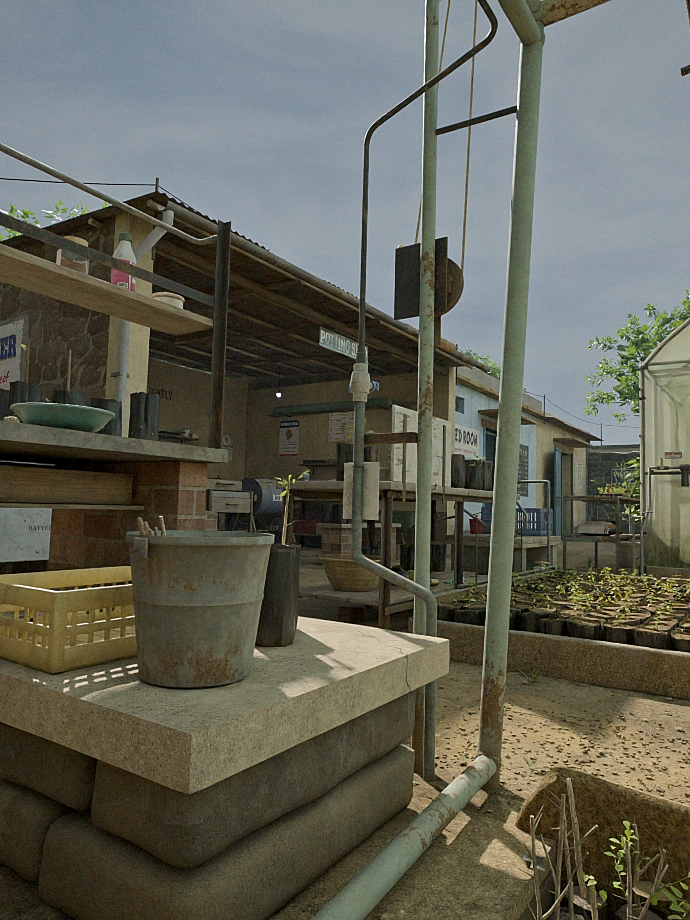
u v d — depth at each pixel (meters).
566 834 1.090
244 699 0.908
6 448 1.589
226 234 1.985
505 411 1.477
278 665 1.107
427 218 1.630
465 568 4.678
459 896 1.039
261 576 1.020
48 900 0.978
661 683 2.230
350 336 7.558
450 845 1.195
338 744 1.098
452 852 1.171
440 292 1.633
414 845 1.061
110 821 0.907
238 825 0.894
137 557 0.948
